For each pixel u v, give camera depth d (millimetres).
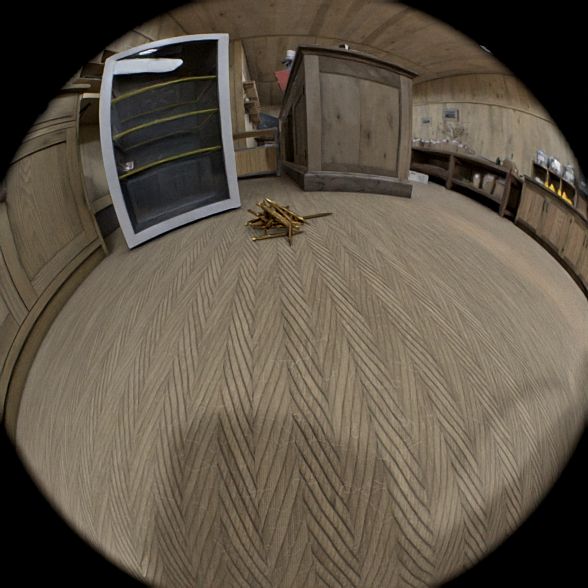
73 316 292
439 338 233
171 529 67
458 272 361
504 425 111
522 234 1028
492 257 445
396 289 317
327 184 941
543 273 407
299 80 628
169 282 362
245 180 1621
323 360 224
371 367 212
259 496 114
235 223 599
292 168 1380
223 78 339
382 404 177
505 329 223
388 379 198
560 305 233
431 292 309
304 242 458
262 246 451
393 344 234
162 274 390
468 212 1013
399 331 249
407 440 143
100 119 175
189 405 180
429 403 168
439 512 71
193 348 240
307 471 134
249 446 152
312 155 844
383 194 989
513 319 236
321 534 83
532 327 208
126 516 55
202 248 471
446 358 207
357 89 571
